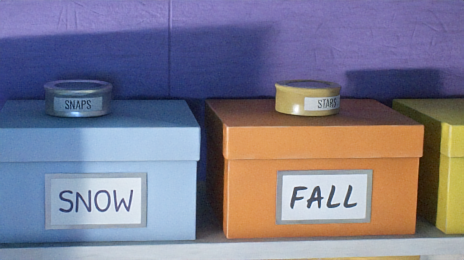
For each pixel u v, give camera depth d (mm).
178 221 902
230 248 900
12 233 885
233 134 895
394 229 934
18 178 878
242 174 905
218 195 969
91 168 884
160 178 893
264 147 901
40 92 1056
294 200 914
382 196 927
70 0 1046
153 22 1062
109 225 893
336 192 918
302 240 912
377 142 915
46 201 883
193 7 1065
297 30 1085
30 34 1045
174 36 1067
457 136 924
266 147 901
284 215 915
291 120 933
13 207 881
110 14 1054
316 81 1011
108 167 886
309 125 907
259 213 913
